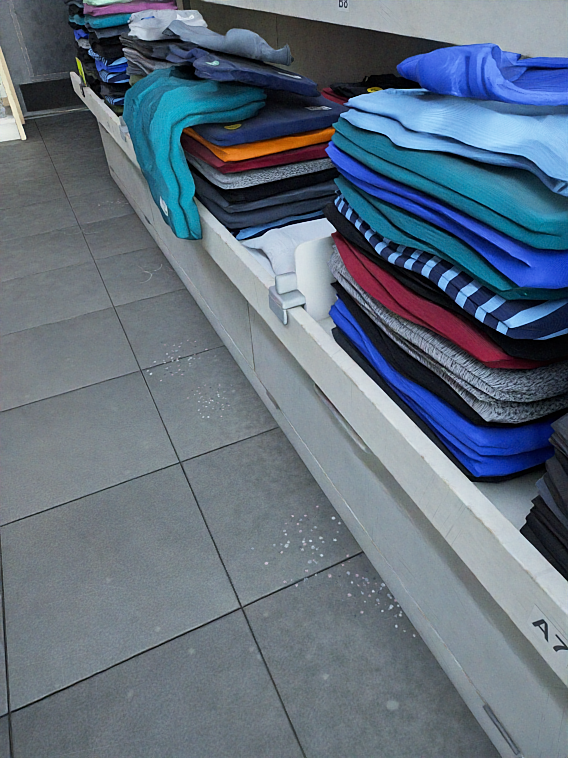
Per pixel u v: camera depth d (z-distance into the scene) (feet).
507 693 1.775
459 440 1.468
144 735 2.061
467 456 1.485
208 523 2.804
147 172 2.943
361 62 3.790
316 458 2.860
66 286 4.880
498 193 1.120
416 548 2.074
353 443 2.332
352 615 2.386
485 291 1.223
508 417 1.332
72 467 3.155
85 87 5.653
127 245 5.496
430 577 2.039
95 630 2.390
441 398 1.511
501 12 1.881
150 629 2.381
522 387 1.281
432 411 1.555
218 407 3.504
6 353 4.098
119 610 2.457
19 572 2.633
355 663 2.228
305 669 2.219
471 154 1.210
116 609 2.461
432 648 2.222
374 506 2.330
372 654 2.253
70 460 3.199
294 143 2.713
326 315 2.231
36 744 2.055
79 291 4.795
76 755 2.021
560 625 1.127
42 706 2.158
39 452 3.263
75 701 2.167
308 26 4.276
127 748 2.030
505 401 1.332
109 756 2.013
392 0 2.359
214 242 2.727
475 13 1.981
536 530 1.274
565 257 1.093
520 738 1.786
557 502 1.144
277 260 2.444
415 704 2.099
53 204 6.502
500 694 1.819
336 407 1.898
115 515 2.872
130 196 6.173
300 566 2.585
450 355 1.393
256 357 3.340
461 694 2.100
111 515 2.873
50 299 4.709
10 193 6.879
